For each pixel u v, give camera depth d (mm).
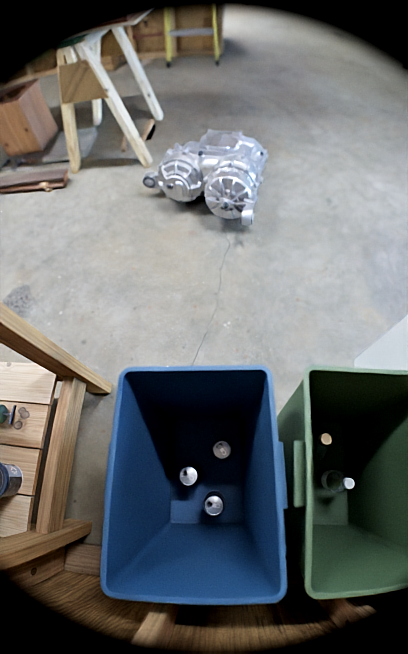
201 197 1528
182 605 653
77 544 834
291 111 1920
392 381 601
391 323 1176
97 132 1866
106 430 1024
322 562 546
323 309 1214
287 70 2266
